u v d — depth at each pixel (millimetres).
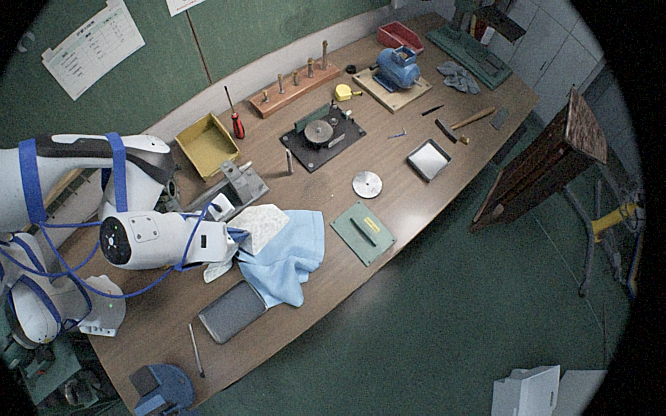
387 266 1595
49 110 456
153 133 814
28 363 565
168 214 461
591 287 1474
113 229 354
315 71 972
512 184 1287
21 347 498
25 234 438
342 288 757
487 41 1562
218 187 730
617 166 1706
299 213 820
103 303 643
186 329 718
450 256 1605
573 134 785
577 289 1481
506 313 1472
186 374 667
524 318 1451
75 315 535
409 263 1598
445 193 844
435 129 924
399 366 1406
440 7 1209
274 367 1418
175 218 456
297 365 1422
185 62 664
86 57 443
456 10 939
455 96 981
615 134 1574
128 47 508
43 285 418
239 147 901
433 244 1632
